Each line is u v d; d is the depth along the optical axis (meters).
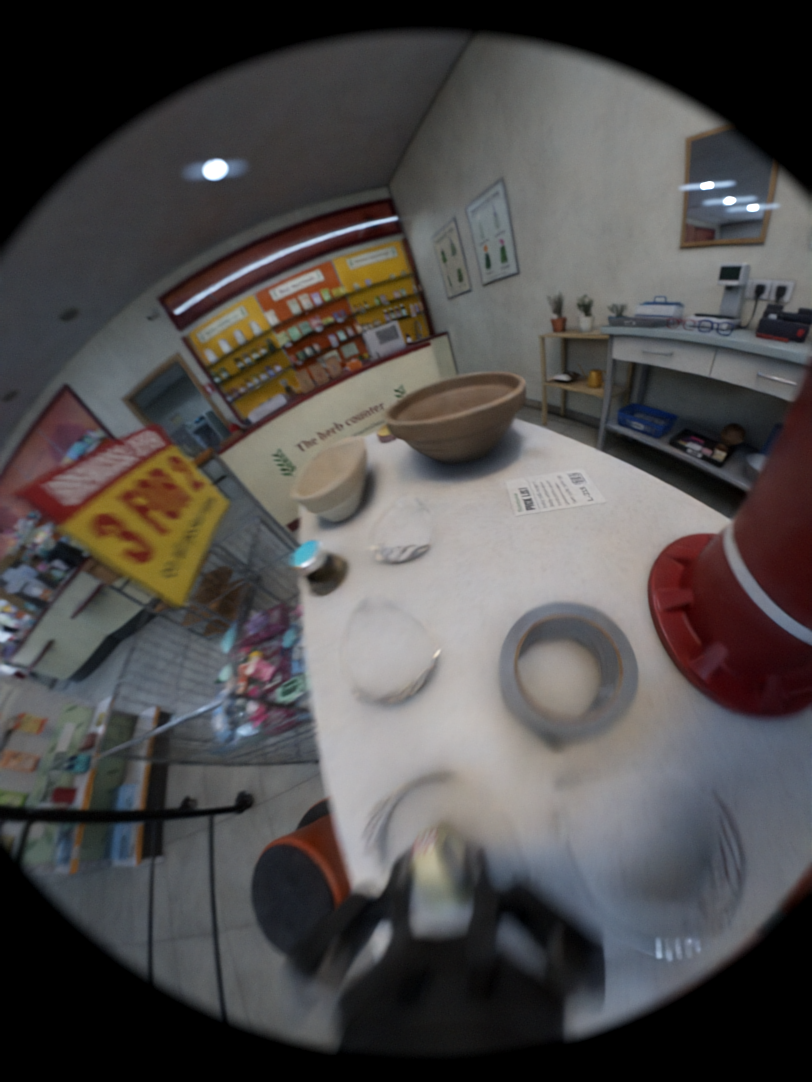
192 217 0.857
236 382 2.363
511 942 0.064
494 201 1.001
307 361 2.597
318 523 0.484
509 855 0.108
